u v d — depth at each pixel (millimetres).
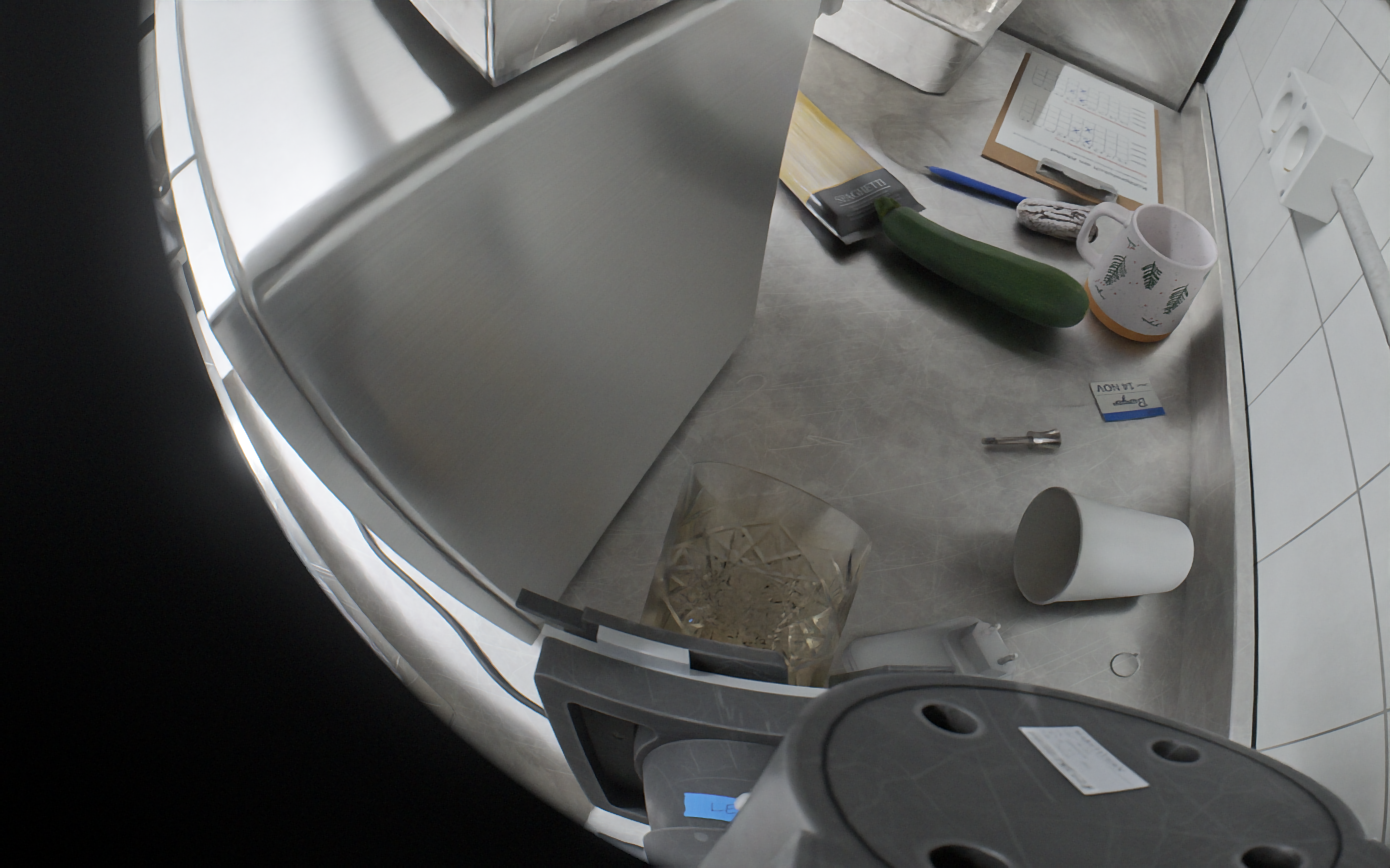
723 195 260
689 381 281
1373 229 405
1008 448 392
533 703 70
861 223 527
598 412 181
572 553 158
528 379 130
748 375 357
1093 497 374
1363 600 200
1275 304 493
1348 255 421
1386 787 78
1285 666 205
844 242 498
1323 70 621
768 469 302
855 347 422
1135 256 531
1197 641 259
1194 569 322
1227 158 802
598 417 181
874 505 311
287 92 59
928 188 631
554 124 129
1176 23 1038
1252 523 336
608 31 150
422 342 81
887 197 539
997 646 207
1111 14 1050
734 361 361
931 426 386
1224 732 172
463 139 95
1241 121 813
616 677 54
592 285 165
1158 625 281
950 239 518
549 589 132
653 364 228
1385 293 329
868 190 559
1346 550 240
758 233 327
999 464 377
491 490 104
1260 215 617
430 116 89
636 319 203
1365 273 360
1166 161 887
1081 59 1081
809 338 411
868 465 337
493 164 106
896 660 198
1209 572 305
